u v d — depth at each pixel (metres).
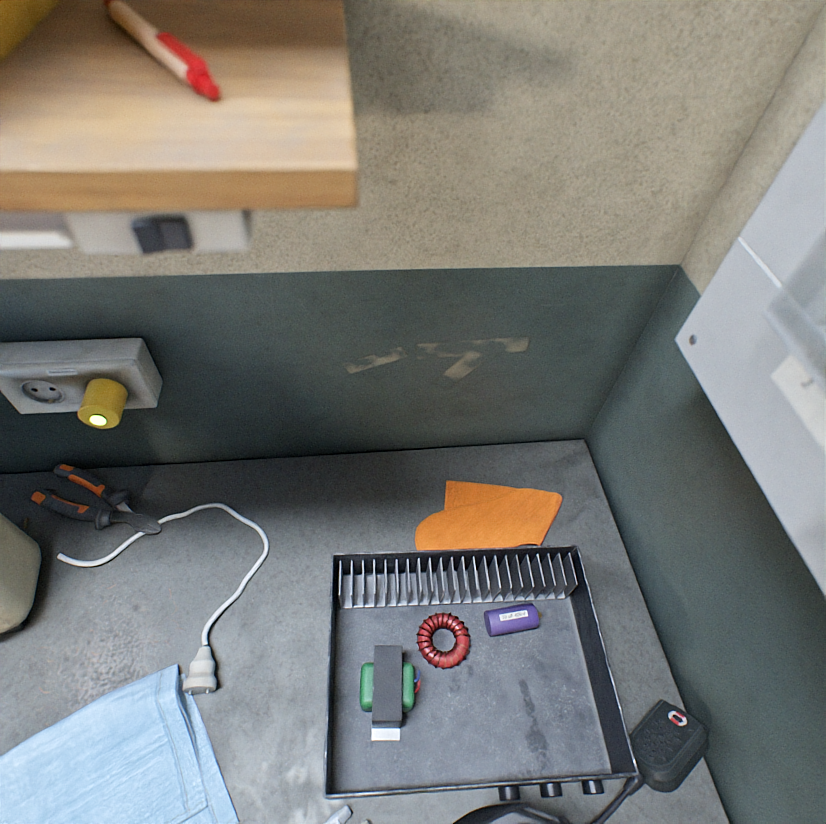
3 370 0.555
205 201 0.214
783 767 0.494
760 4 0.410
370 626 0.667
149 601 0.672
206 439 0.769
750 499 0.516
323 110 0.239
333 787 0.561
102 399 0.562
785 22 0.422
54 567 0.691
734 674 0.551
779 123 0.461
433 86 0.429
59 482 0.769
